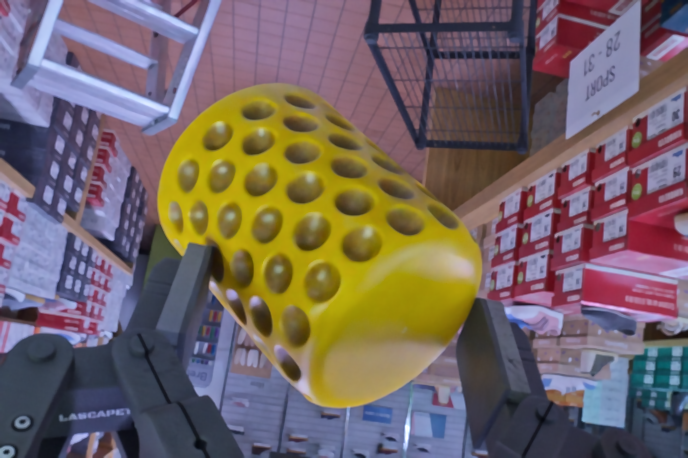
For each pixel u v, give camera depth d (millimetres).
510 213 1919
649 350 5634
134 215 5624
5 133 3117
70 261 4002
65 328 4521
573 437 145
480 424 158
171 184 186
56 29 1893
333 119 191
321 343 148
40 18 1608
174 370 128
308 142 173
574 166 1573
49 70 1645
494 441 151
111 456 7624
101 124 4053
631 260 1372
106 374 129
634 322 1537
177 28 1790
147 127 1936
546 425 139
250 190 168
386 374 173
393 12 2503
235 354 9022
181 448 107
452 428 9890
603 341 2250
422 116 1464
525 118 1269
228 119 182
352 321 149
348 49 2844
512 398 149
